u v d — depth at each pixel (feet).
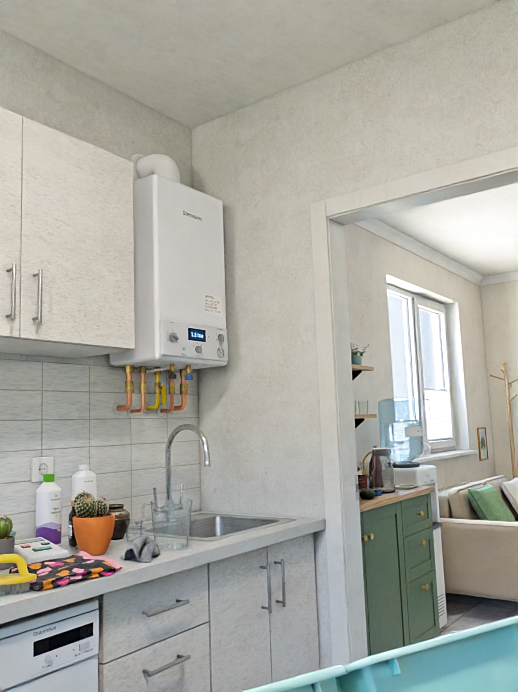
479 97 7.097
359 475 12.132
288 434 8.240
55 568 5.078
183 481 8.781
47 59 7.708
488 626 2.962
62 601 4.715
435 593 11.481
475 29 7.192
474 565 13.178
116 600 5.304
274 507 8.275
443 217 14.489
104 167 6.866
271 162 8.784
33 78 7.513
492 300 20.617
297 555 7.493
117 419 7.956
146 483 8.230
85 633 4.942
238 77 8.388
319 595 7.773
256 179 8.919
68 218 6.405
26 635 4.546
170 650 5.727
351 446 7.986
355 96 8.064
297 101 8.605
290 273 8.435
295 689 2.458
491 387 20.404
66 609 4.849
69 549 6.343
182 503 8.135
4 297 5.734
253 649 6.662
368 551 9.632
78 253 6.459
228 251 9.116
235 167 9.171
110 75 8.232
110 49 7.673
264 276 8.690
